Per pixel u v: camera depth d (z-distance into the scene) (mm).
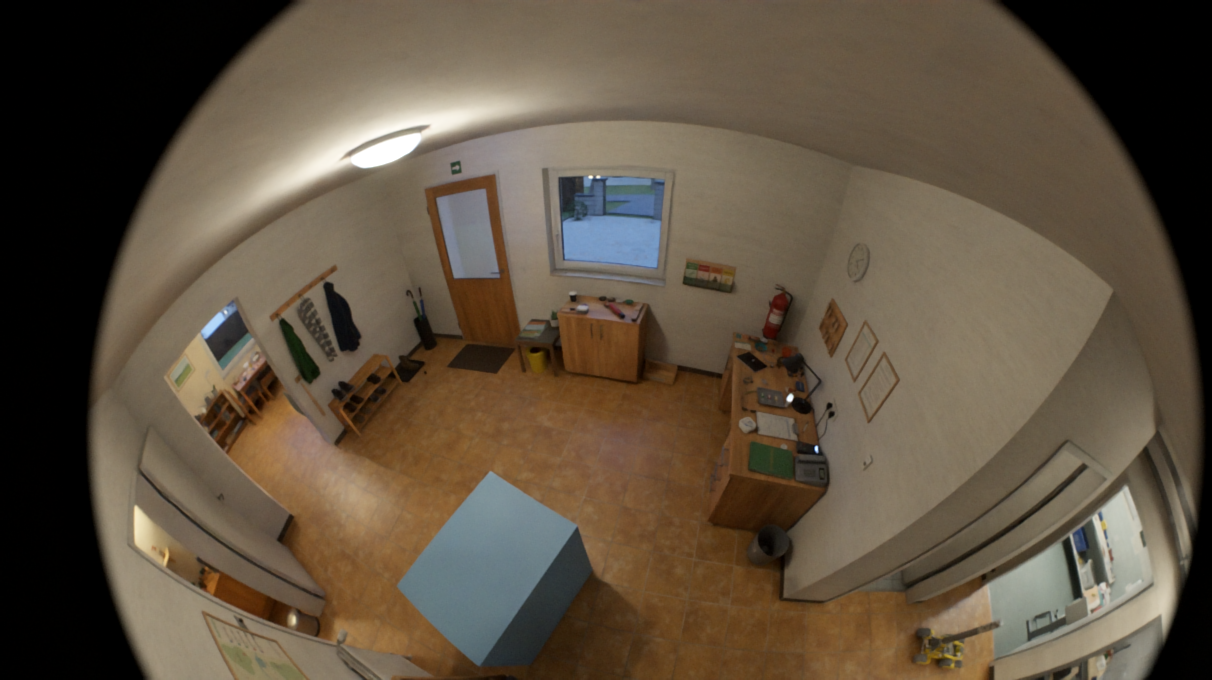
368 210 2085
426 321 3442
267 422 2667
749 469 1869
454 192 2253
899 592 2004
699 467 2780
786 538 2105
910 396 1122
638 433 2984
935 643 1473
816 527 1831
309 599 1385
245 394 2256
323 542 1893
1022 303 460
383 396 2999
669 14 158
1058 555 1835
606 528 2372
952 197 682
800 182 1821
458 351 3691
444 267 2977
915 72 109
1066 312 284
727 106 777
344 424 2628
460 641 1069
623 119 1605
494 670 1602
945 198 729
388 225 2467
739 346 2693
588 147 1919
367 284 2522
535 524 1483
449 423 2921
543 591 1416
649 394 3325
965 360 771
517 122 1289
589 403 3195
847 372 1786
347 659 875
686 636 1880
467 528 1426
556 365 3322
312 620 1354
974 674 1307
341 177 1029
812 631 1872
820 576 1596
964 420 768
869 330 1518
